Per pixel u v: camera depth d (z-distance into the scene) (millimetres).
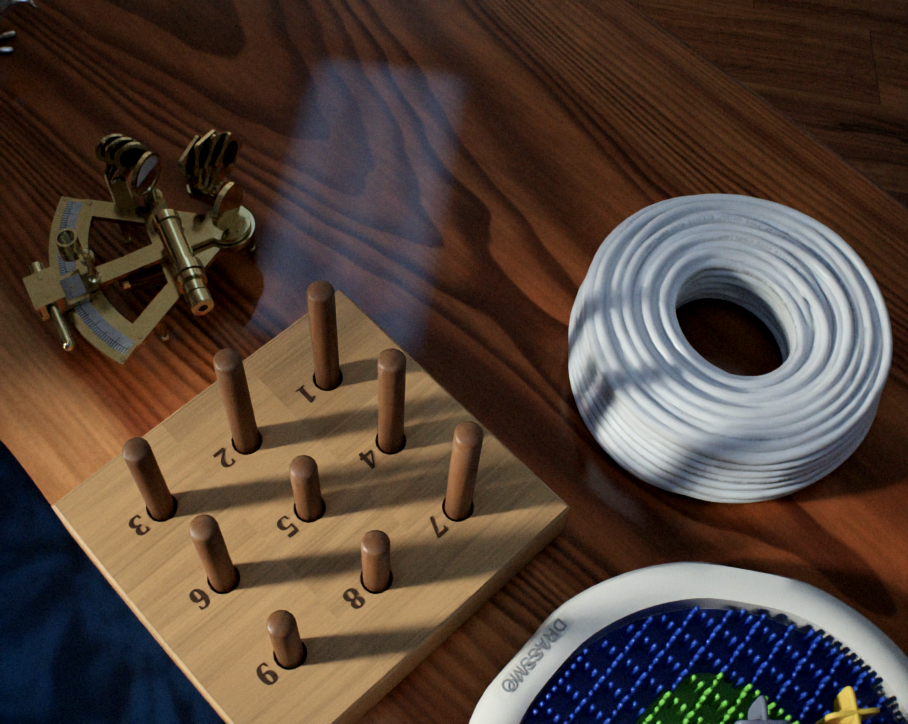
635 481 565
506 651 514
